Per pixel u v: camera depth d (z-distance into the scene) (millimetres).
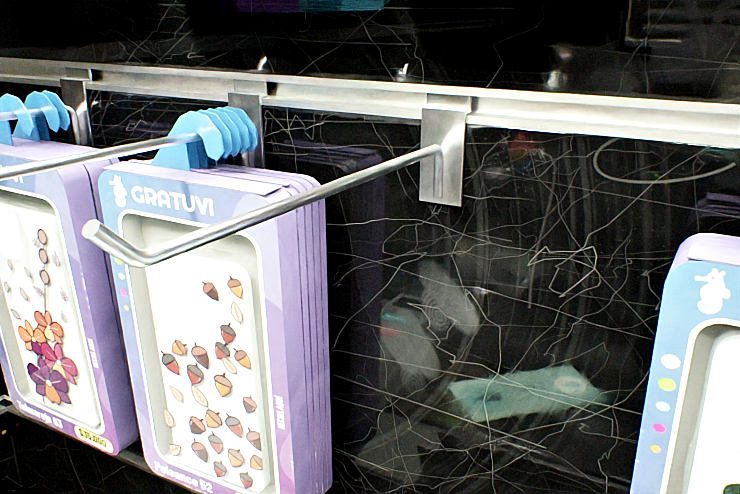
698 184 271
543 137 296
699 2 252
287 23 341
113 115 422
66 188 371
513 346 334
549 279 314
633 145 279
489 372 345
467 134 312
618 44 270
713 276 234
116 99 416
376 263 359
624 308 301
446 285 342
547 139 295
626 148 280
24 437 598
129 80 420
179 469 417
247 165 375
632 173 282
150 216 351
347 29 326
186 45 377
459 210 326
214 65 371
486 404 352
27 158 379
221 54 367
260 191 314
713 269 233
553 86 287
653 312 295
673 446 262
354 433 404
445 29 302
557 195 300
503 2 287
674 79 264
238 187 320
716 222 272
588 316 310
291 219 323
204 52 372
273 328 337
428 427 375
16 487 621
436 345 356
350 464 413
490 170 312
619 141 281
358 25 322
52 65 435
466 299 339
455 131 312
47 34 429
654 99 270
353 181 245
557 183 299
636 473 274
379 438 395
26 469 614
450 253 335
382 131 333
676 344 248
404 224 343
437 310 349
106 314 411
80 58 421
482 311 337
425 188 329
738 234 270
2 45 453
